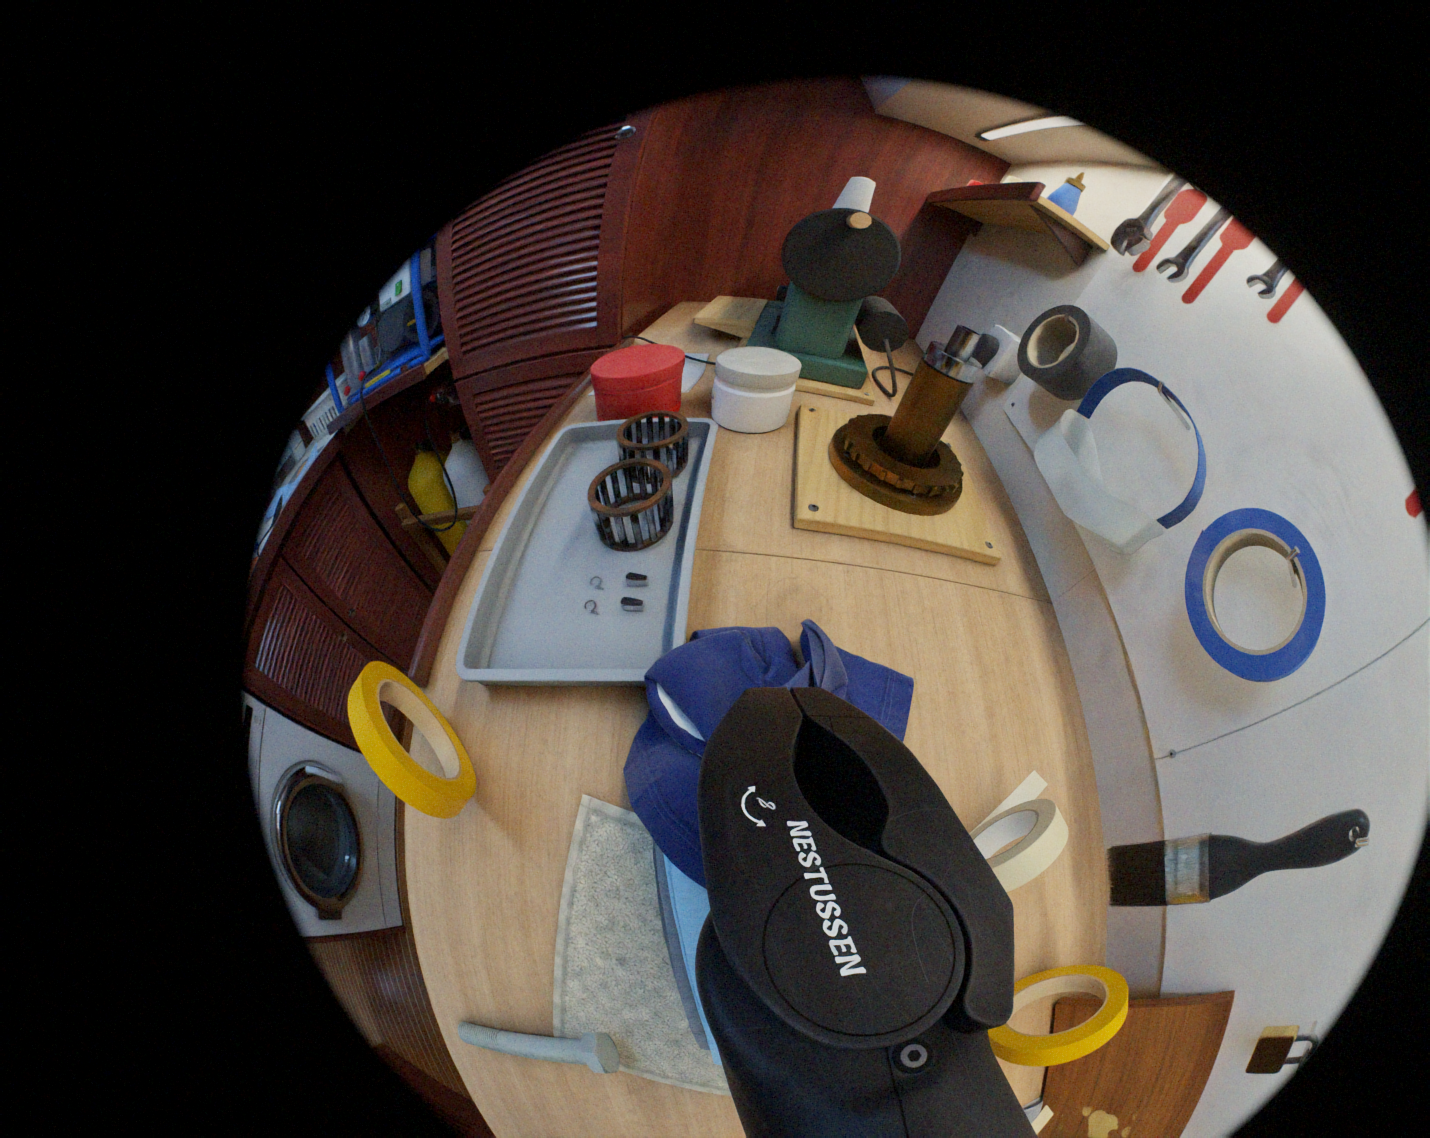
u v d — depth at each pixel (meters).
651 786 0.178
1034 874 0.177
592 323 0.345
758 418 0.340
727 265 0.471
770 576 0.292
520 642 0.207
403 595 0.628
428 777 0.105
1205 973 0.126
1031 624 0.364
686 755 0.195
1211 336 0.106
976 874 0.075
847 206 0.218
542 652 0.211
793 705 0.127
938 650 0.312
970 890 0.071
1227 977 0.104
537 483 0.237
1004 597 0.366
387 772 0.078
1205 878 0.142
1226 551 0.152
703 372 0.396
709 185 0.236
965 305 0.482
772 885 0.065
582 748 0.203
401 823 0.560
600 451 0.290
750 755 0.096
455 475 0.549
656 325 0.451
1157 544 0.238
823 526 0.318
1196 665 0.207
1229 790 0.165
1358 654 0.063
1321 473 0.066
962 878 0.074
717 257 0.443
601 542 0.255
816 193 0.304
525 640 0.209
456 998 0.085
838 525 0.318
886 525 0.332
